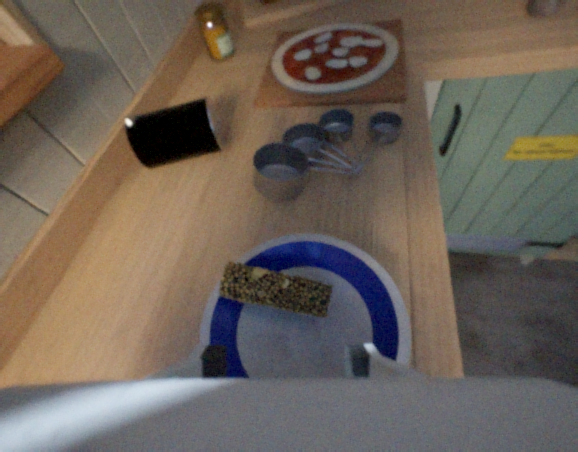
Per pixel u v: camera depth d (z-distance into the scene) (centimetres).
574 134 66.5
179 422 7.5
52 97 41.0
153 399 8.4
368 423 7.5
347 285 30.1
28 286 38.0
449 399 8.5
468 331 110.4
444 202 92.9
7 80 33.7
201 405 8.2
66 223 42.2
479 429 7.4
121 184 51.4
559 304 110.6
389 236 37.3
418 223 37.6
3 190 36.1
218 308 28.7
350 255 29.3
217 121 49.2
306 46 62.8
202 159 51.4
